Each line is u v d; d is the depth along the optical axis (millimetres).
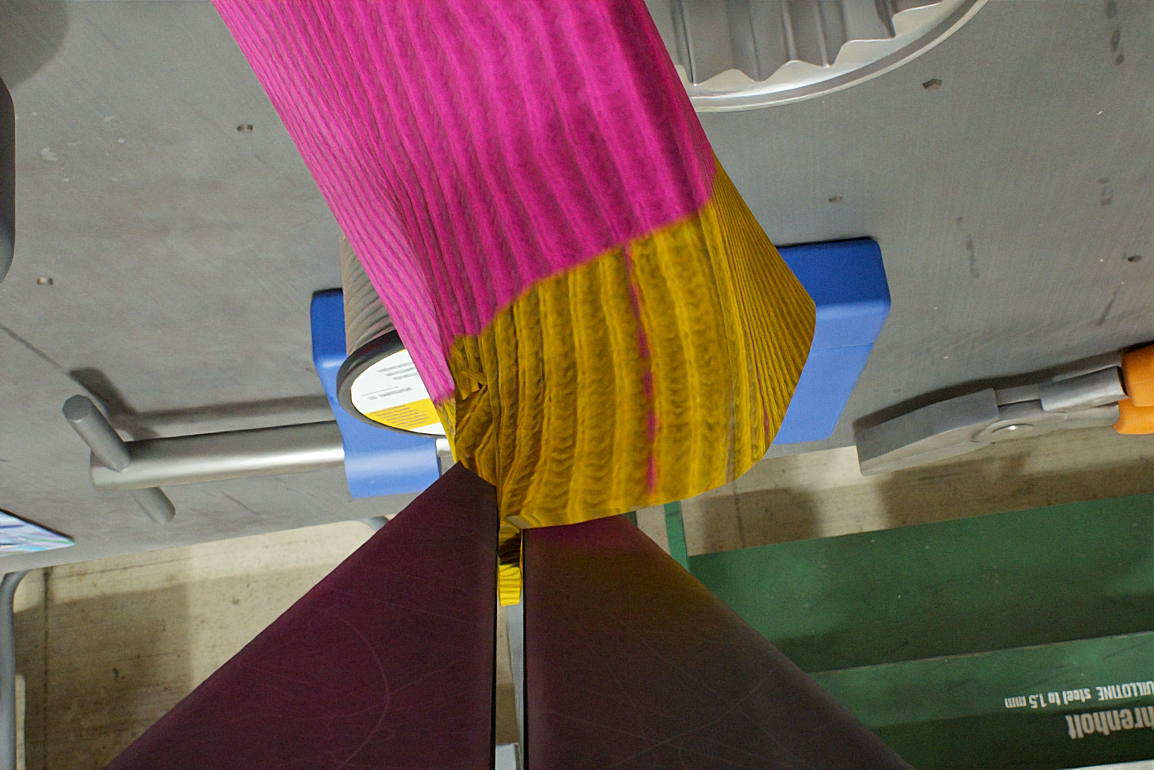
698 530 2559
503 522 92
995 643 2050
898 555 2154
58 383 359
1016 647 2042
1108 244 349
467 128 96
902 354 409
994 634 2058
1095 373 425
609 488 91
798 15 161
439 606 82
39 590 2717
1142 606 2044
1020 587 2091
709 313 91
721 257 92
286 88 118
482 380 108
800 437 390
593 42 89
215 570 2676
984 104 276
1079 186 316
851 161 292
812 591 2146
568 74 90
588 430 93
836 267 324
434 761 67
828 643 2095
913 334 394
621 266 92
